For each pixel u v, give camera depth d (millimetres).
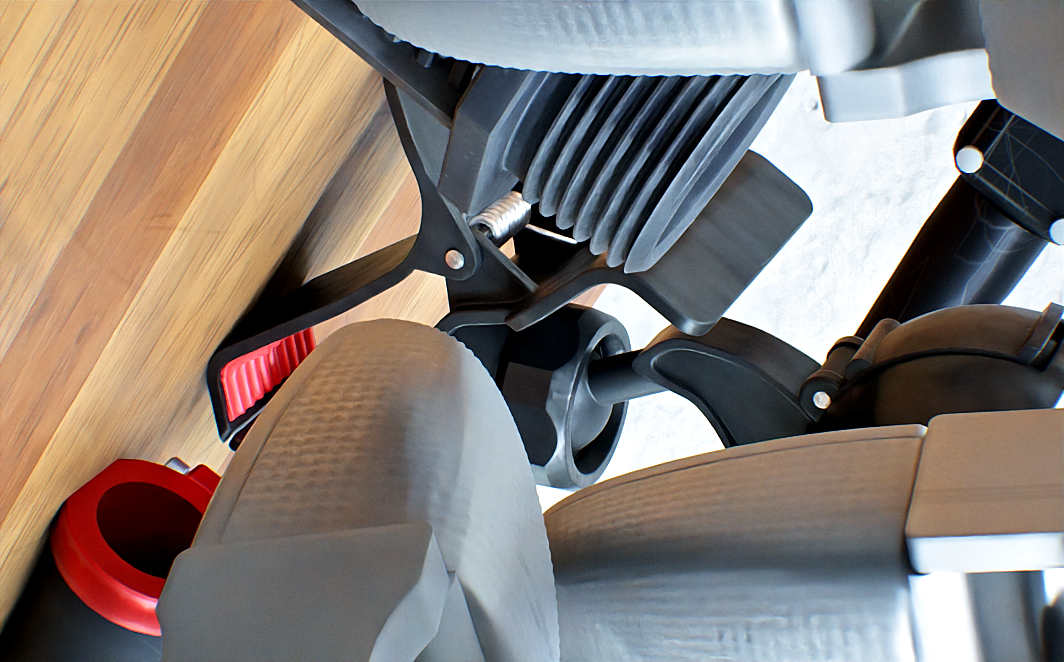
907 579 156
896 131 1184
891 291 663
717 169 271
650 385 417
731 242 402
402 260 421
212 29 316
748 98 244
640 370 415
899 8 139
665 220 246
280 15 338
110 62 289
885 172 1190
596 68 142
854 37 135
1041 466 157
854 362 393
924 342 388
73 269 331
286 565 117
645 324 1253
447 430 131
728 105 242
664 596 164
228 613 115
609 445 438
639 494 170
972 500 155
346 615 112
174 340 408
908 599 156
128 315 372
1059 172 627
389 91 402
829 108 138
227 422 444
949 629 157
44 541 418
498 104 242
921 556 154
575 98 244
